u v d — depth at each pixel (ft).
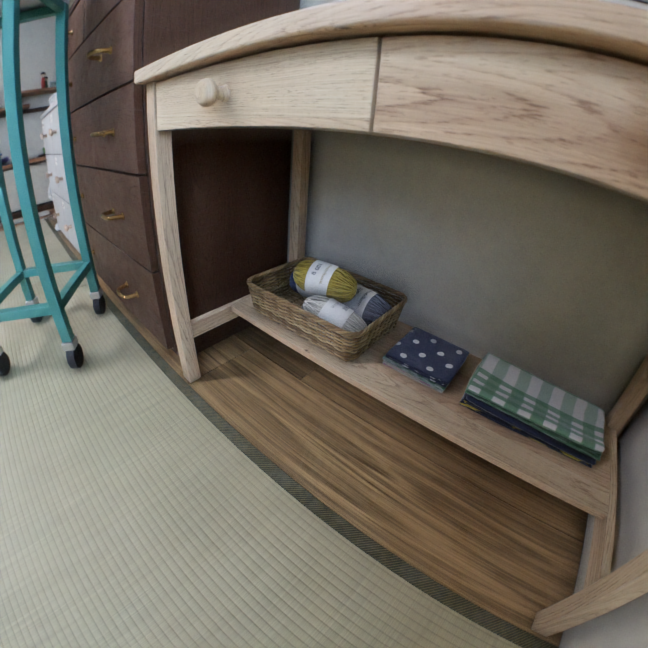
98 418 2.105
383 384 2.018
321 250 3.064
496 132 0.644
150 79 1.377
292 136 2.767
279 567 1.439
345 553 1.534
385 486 1.935
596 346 1.765
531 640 1.032
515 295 2.051
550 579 1.319
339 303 2.232
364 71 0.780
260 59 0.976
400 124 0.786
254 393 2.571
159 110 1.510
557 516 1.673
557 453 1.548
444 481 1.969
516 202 1.829
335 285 2.273
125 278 2.805
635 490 1.243
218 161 2.299
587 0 0.344
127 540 1.412
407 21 0.593
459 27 0.563
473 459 2.122
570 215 1.633
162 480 1.789
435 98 0.699
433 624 1.187
